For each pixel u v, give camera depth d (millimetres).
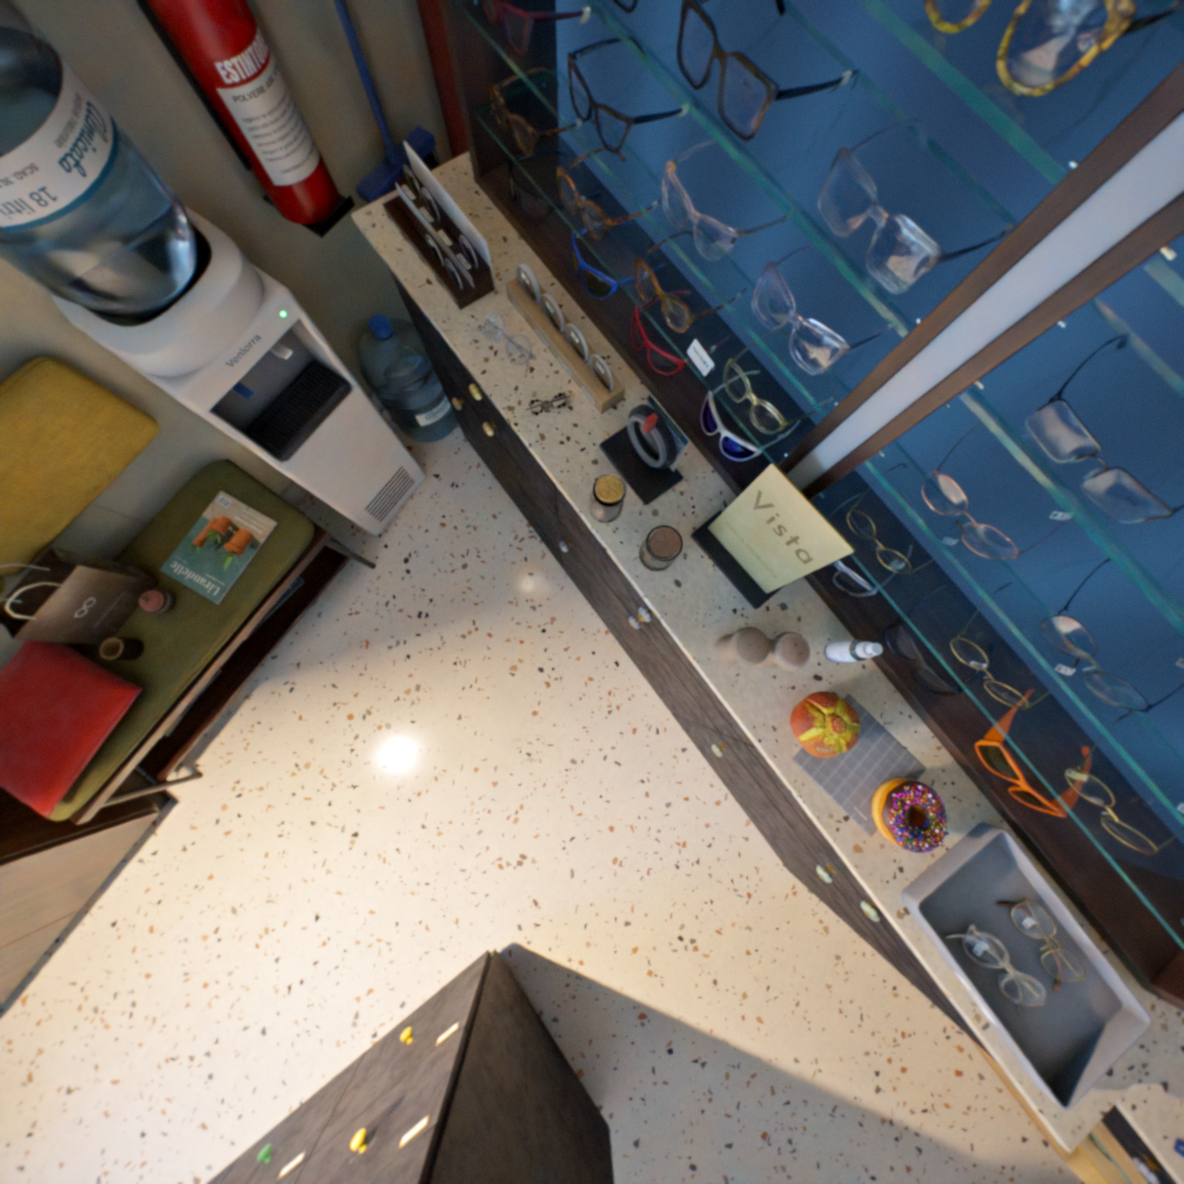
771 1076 1434
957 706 711
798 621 755
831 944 1508
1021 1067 650
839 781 711
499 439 1116
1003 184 424
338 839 1513
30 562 1016
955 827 705
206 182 942
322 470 1244
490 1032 1135
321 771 1549
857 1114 1424
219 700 1438
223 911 1464
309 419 1112
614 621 1349
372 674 1612
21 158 541
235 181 981
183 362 814
